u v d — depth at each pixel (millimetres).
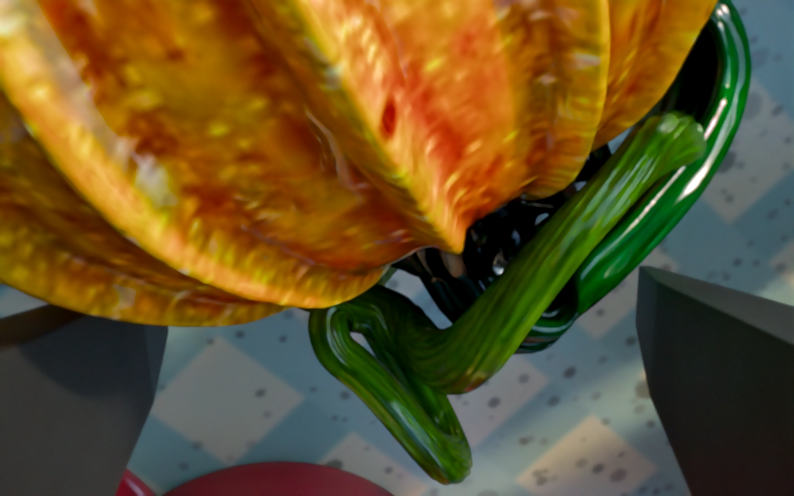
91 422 171
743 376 156
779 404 146
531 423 303
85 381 168
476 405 299
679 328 177
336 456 299
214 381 285
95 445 173
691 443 176
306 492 288
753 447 154
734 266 291
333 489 292
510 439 304
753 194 283
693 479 177
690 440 176
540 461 309
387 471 304
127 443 185
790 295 297
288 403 291
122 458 183
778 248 291
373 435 298
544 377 298
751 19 264
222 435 292
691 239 286
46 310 171
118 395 180
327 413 294
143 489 276
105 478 177
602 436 308
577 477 313
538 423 303
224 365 284
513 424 303
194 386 285
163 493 297
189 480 297
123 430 183
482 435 303
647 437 310
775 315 158
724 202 283
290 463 296
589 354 296
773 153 279
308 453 298
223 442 293
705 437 170
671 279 187
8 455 148
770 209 285
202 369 283
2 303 269
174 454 293
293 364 286
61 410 161
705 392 169
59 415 161
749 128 275
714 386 166
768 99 273
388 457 302
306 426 294
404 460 303
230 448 294
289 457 298
